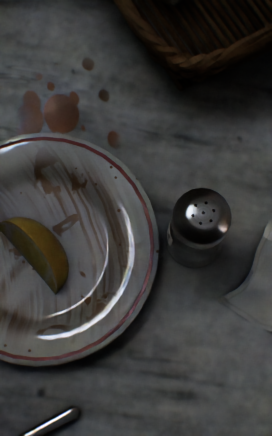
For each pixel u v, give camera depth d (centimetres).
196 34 55.7
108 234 51.1
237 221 52.0
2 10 56.4
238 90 54.5
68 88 54.6
